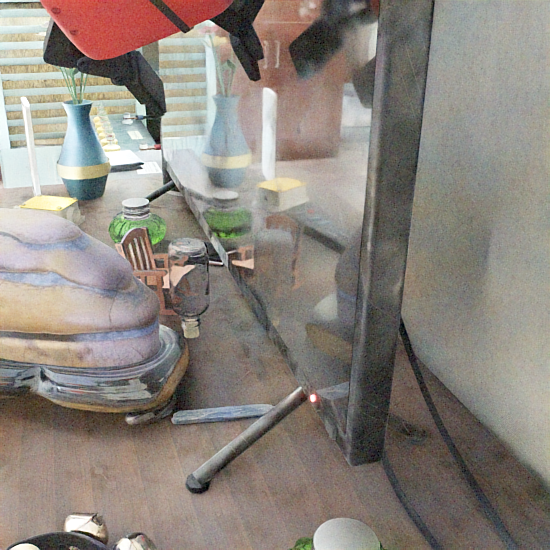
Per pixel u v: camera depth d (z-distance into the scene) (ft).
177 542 1.349
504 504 1.467
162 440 1.655
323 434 1.693
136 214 2.805
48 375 1.682
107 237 2.938
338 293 1.244
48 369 1.688
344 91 1.110
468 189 1.759
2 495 1.453
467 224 1.783
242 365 1.990
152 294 1.772
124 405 1.656
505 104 1.565
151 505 1.445
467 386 1.874
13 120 6.474
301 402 1.532
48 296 1.606
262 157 1.624
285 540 1.362
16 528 1.365
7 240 1.597
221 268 2.652
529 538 1.373
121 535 1.361
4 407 1.759
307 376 1.482
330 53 1.148
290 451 1.628
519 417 1.652
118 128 6.139
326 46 1.161
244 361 2.011
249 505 1.454
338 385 1.300
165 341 1.847
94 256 1.676
